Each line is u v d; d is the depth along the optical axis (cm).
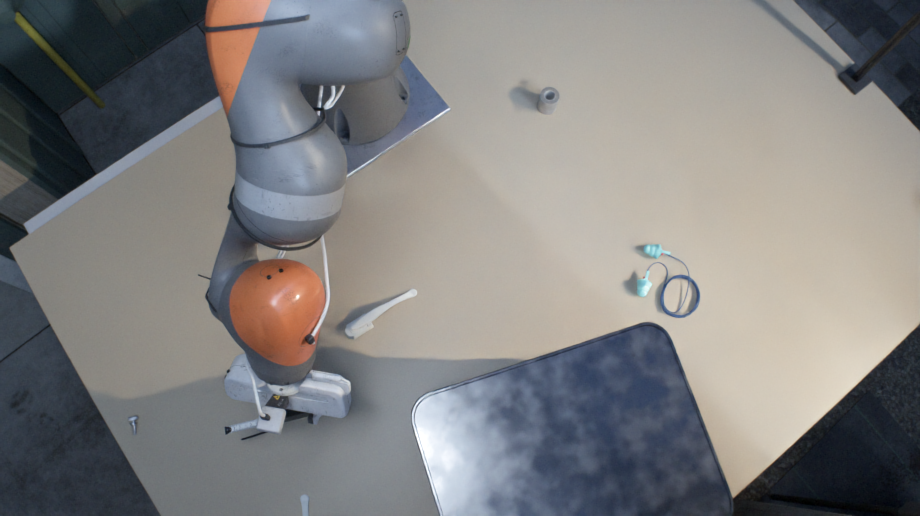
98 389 128.2
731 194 141.8
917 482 198.7
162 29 230.6
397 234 138.1
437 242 137.8
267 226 79.1
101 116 228.8
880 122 147.5
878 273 137.6
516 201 140.5
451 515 91.1
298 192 77.2
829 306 135.4
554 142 144.4
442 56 149.8
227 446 125.9
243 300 86.0
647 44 151.7
